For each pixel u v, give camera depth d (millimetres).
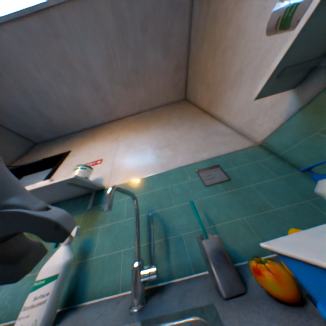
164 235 360
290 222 313
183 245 330
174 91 1237
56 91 984
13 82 869
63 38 742
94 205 510
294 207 335
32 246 155
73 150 1020
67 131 1355
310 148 368
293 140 407
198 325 164
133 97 1188
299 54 269
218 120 817
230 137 647
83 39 766
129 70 977
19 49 739
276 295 158
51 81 917
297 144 399
